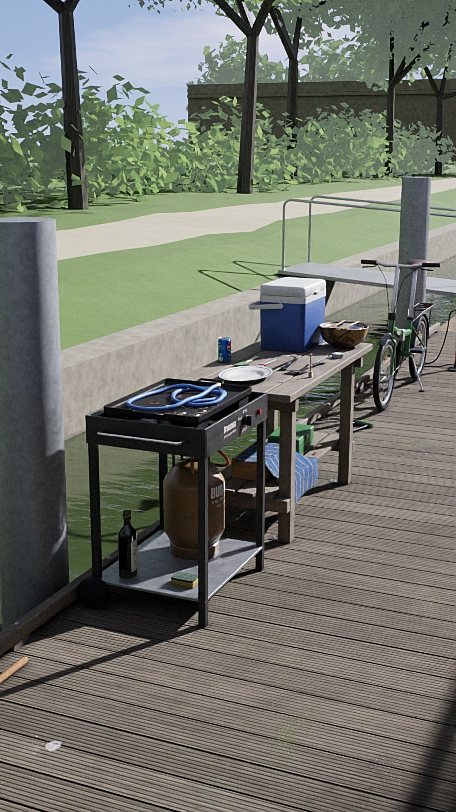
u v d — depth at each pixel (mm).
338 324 5364
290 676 3487
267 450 4916
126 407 3913
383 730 3165
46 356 3807
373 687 3417
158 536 4437
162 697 3351
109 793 2852
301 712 3265
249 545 4340
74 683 3437
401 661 3591
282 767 2975
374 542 4673
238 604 4035
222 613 3957
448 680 3464
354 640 3743
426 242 9540
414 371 7746
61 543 4020
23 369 3770
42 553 3963
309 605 4028
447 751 3059
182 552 4186
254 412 4075
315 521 4933
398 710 3278
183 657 3614
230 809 2785
